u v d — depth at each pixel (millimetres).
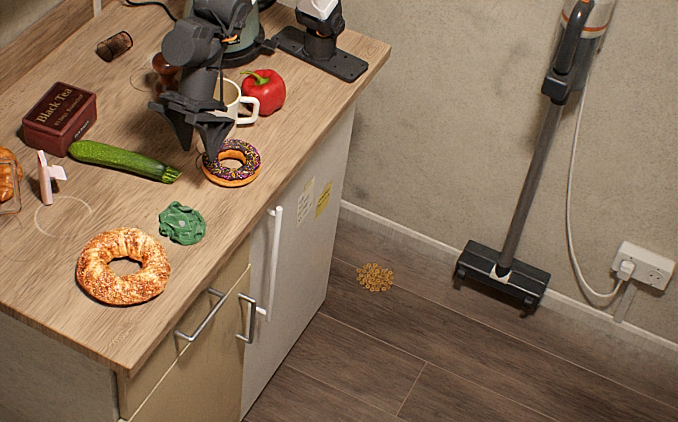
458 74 2576
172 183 1879
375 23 2594
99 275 1665
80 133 1916
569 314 2898
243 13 1685
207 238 1798
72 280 1706
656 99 2362
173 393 1918
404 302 2886
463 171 2767
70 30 2124
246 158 1901
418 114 2715
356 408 2634
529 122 2569
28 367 1778
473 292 2935
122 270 1731
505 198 2759
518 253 2862
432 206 2899
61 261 1730
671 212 2540
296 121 2026
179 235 1792
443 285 2941
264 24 2226
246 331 2255
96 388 1708
